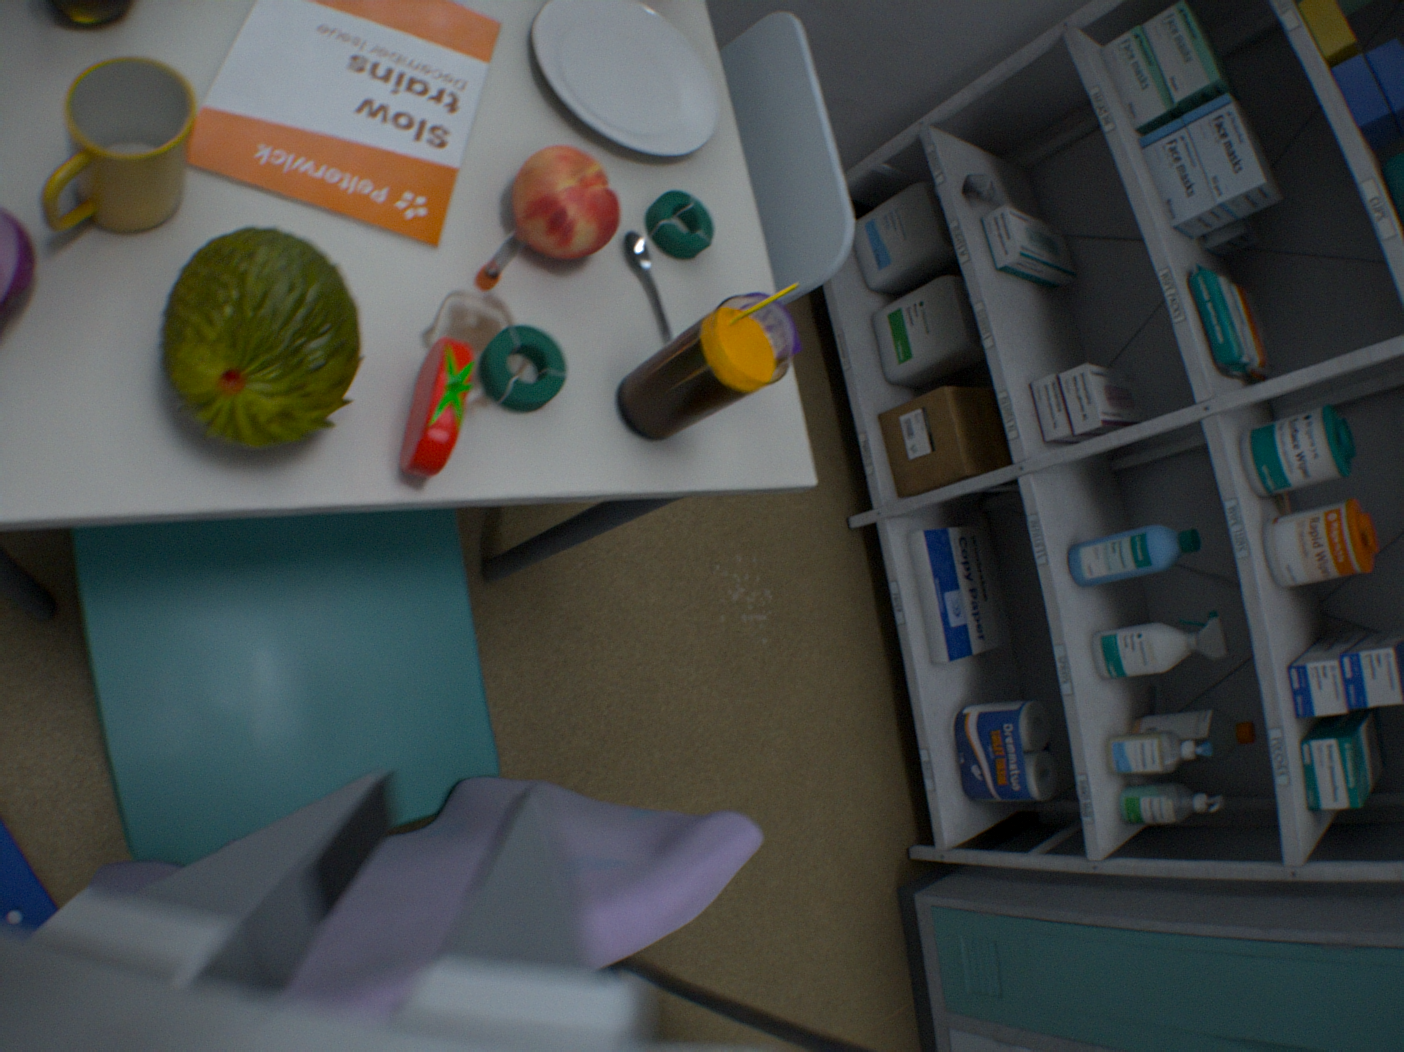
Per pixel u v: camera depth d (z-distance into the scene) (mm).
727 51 915
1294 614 1221
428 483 559
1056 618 1436
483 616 1320
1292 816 1074
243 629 708
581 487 631
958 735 1719
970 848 1876
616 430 662
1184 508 1591
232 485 478
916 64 1486
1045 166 1789
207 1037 68
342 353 455
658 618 1516
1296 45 979
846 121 1667
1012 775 1602
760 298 698
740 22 1308
